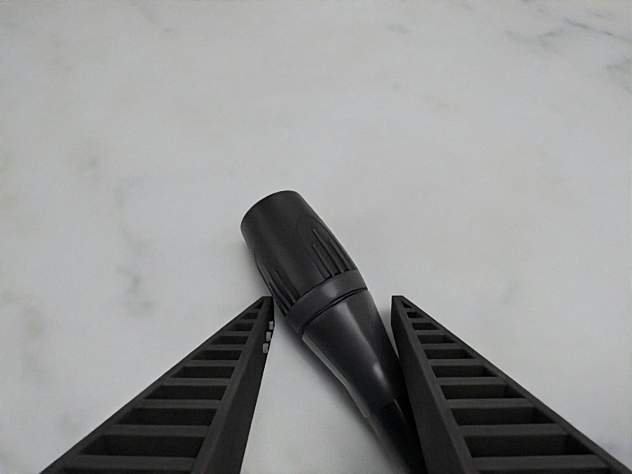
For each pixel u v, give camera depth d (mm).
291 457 143
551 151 201
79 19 254
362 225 184
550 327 162
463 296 169
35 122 216
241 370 105
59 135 211
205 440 79
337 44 238
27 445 146
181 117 215
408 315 142
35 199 194
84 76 231
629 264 174
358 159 201
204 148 205
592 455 74
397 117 212
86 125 214
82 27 250
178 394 100
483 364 107
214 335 125
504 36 240
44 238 184
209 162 202
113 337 163
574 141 204
